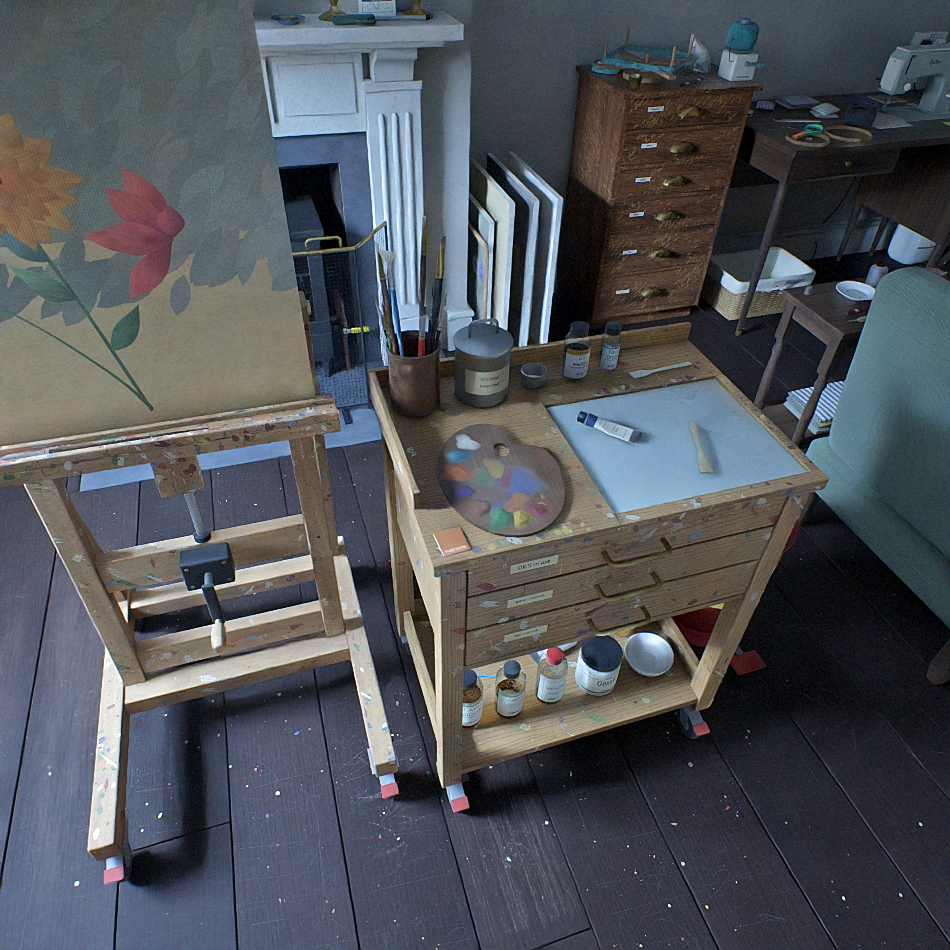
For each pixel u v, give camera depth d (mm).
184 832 1447
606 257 2747
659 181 2606
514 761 1576
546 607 1121
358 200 2351
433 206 2458
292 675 1721
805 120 2721
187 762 1554
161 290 1009
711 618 1746
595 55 2641
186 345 1067
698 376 1312
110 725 1448
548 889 1387
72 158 885
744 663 1728
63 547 1269
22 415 1054
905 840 1479
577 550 1048
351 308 2672
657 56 2714
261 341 1100
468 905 1379
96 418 1091
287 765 1555
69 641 1776
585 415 1178
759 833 1478
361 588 1927
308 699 1674
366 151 2259
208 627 1530
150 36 838
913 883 1418
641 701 1529
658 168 2570
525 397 1246
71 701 1655
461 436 1150
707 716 1673
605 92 2488
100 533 2050
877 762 1603
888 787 1561
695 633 1804
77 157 886
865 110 2638
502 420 1194
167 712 1641
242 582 1739
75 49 824
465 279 2680
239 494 2187
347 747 1589
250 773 1539
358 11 2023
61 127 863
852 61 2981
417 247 2483
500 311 2635
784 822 1497
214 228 983
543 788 1534
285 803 1494
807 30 2834
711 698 1549
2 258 926
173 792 1506
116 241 955
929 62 2672
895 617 1909
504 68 2571
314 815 1477
